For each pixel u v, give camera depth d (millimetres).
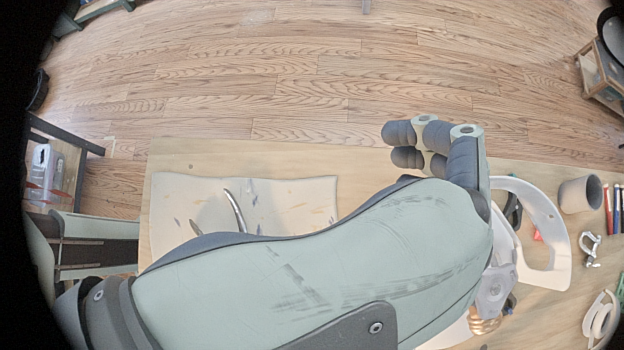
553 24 1630
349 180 501
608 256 463
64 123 1445
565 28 1633
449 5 1603
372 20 1558
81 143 1154
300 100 1450
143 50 1541
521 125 1438
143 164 1383
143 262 466
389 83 1472
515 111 1455
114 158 1389
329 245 55
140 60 1524
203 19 1575
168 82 1482
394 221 56
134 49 1547
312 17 1560
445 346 263
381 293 50
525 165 508
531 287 459
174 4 1621
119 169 1376
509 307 439
